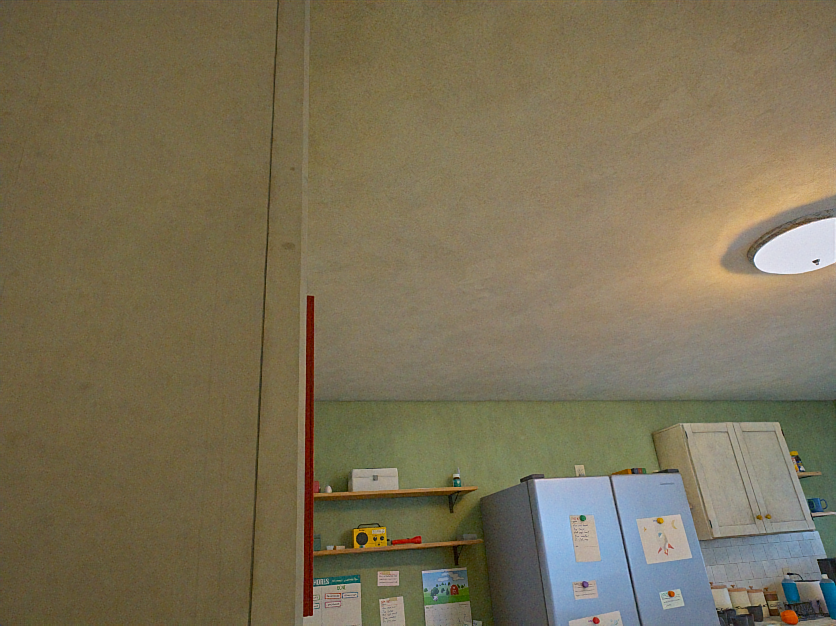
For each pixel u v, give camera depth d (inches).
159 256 9.38
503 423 150.37
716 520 139.95
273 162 10.78
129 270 9.14
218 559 7.73
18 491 7.47
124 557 7.46
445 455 142.44
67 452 7.81
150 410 8.32
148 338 8.76
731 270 89.80
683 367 137.23
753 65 51.18
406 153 58.57
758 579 150.10
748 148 62.02
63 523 7.45
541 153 60.18
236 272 9.62
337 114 52.86
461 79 50.13
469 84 50.73
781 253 79.72
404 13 43.73
